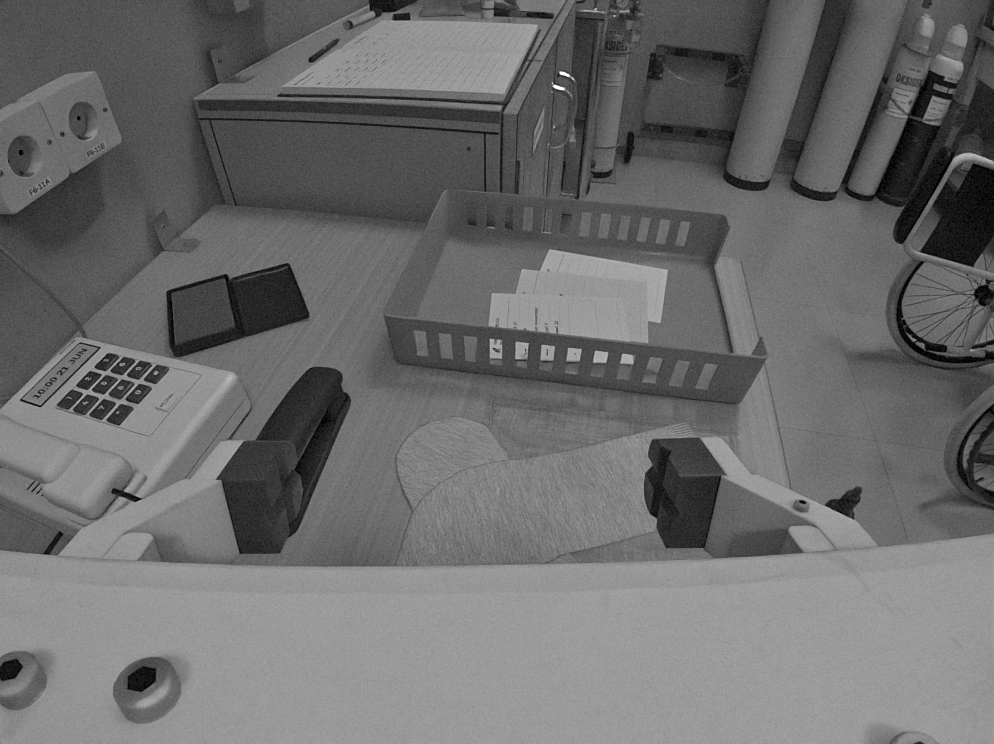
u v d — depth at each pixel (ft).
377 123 2.187
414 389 1.672
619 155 8.899
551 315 1.902
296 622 0.187
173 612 0.187
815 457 4.505
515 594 0.202
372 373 1.721
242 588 0.201
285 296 1.991
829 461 4.473
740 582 0.207
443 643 0.181
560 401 1.641
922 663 0.167
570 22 3.806
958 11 6.264
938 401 4.971
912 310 6.017
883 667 0.168
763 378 1.718
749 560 0.223
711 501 0.339
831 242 7.056
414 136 2.198
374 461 1.477
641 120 8.506
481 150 2.186
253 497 0.324
